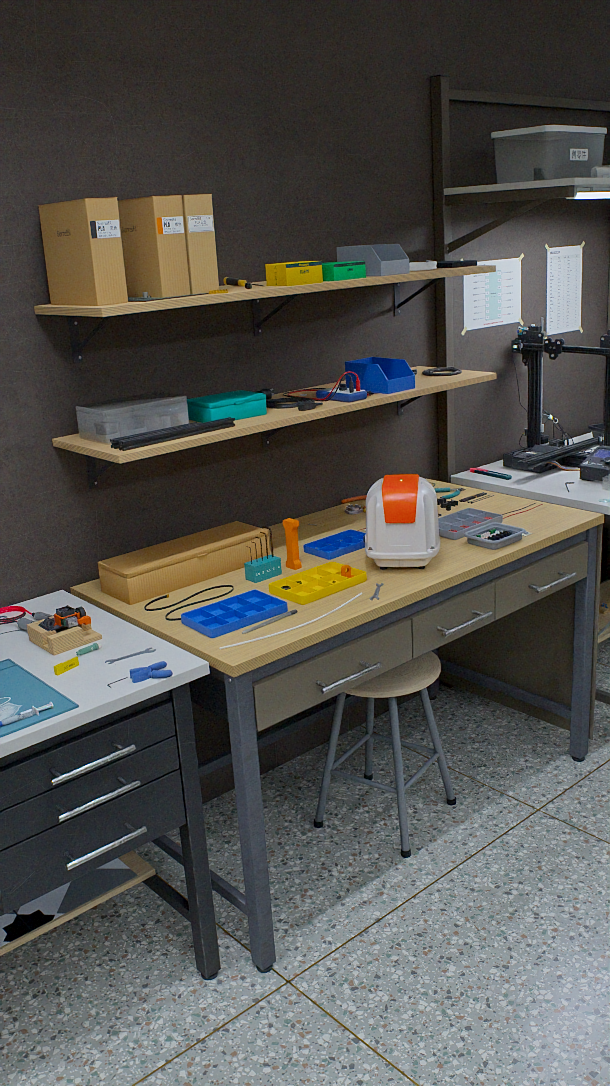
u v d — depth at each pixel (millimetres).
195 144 2293
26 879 1708
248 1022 1955
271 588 2171
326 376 2721
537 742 2947
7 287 2060
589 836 2480
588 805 2613
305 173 2528
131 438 2043
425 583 2183
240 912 2284
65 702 1714
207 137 2311
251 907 2039
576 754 2819
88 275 1948
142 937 2218
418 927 2197
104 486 2319
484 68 2896
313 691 2003
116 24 2098
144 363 2323
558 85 3144
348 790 2760
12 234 2044
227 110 2332
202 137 2302
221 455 2532
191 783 1922
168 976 2093
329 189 2593
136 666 1850
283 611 2060
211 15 2249
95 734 1746
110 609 2162
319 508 2805
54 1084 1827
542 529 2506
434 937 2162
